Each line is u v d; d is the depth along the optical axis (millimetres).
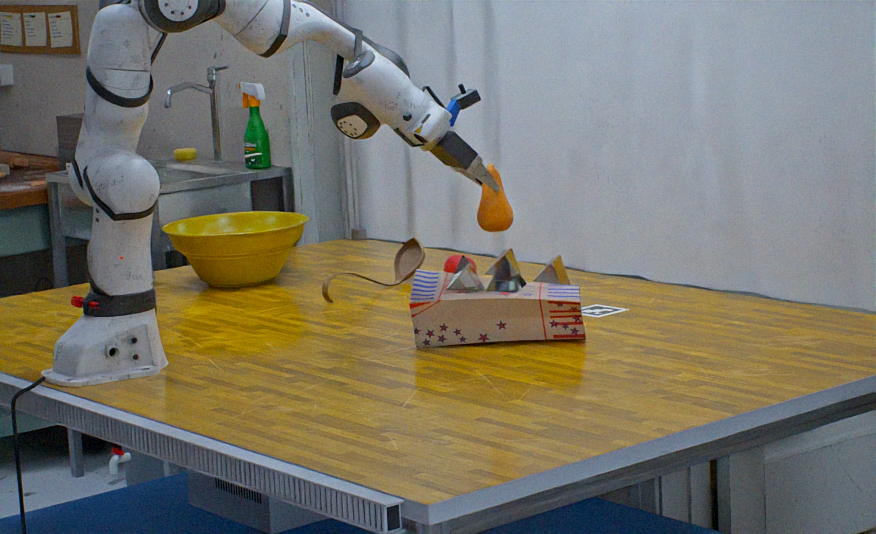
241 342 3586
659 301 3767
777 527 4333
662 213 3937
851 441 4457
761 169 3733
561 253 4213
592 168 4081
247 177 4993
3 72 6266
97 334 3325
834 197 3602
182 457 2928
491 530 3952
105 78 3298
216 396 3170
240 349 3525
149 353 3369
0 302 4126
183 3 3258
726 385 3066
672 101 3880
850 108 3550
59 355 3341
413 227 4587
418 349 3447
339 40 3472
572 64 4091
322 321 3743
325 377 3266
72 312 3970
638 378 3143
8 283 6534
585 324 3541
